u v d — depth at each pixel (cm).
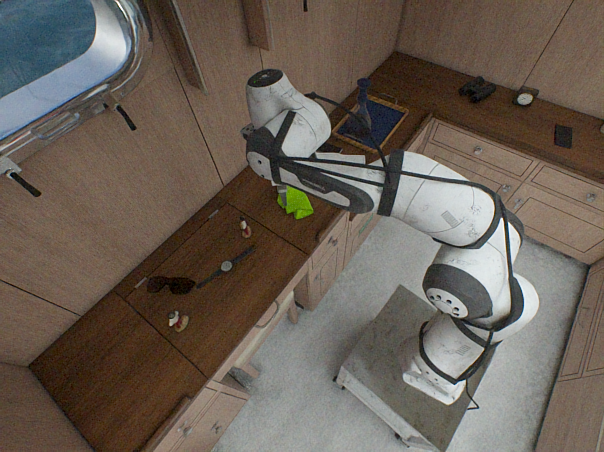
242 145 123.0
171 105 88.9
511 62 165.8
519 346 161.2
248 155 55.9
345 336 166.8
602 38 138.8
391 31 181.6
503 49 163.9
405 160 49.3
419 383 101.3
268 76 57.7
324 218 116.1
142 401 86.1
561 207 160.4
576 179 146.2
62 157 72.6
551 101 167.3
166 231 112.1
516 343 162.0
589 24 138.1
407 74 185.0
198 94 94.6
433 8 170.0
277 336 168.0
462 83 178.6
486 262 48.5
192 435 104.6
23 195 69.9
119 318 98.7
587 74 150.5
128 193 91.6
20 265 76.8
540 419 144.2
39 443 69.0
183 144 99.2
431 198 46.4
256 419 148.1
